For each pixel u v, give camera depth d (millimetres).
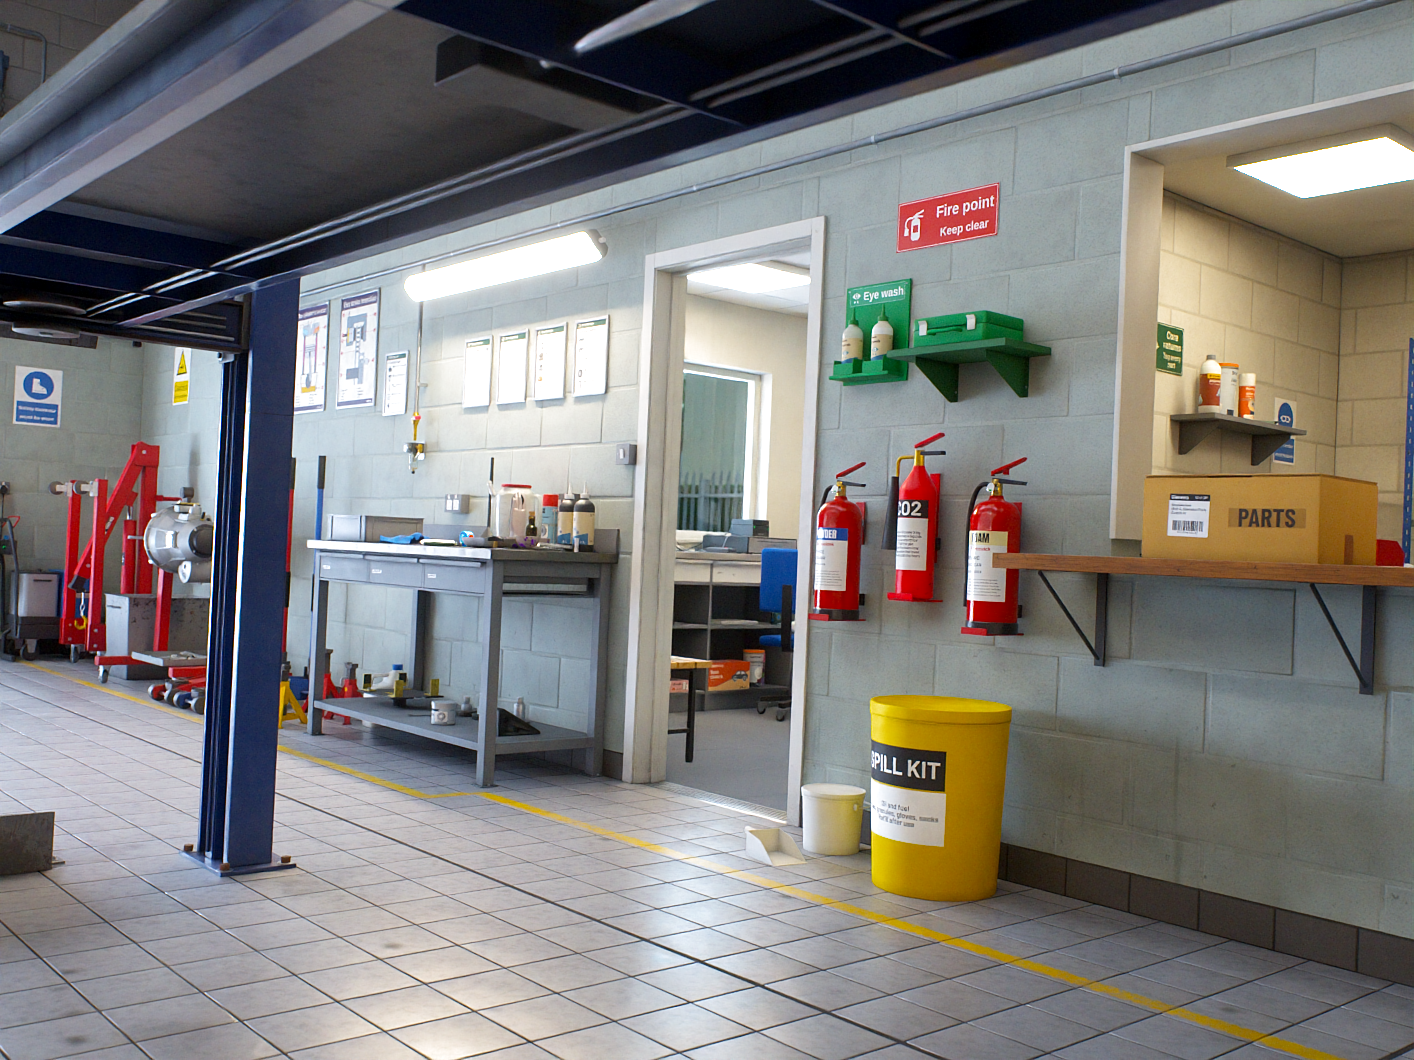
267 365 3691
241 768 3662
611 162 1885
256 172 2165
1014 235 4020
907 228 4336
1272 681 3365
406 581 5578
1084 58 3865
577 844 4167
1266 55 3451
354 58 1629
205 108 1650
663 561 5343
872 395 4423
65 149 1844
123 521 9795
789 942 3218
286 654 7526
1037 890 3838
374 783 5057
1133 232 3737
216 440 8740
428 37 1550
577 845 4153
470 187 1987
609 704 5429
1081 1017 2772
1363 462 6503
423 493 6654
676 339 5385
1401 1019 2856
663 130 1799
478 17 1378
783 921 3394
